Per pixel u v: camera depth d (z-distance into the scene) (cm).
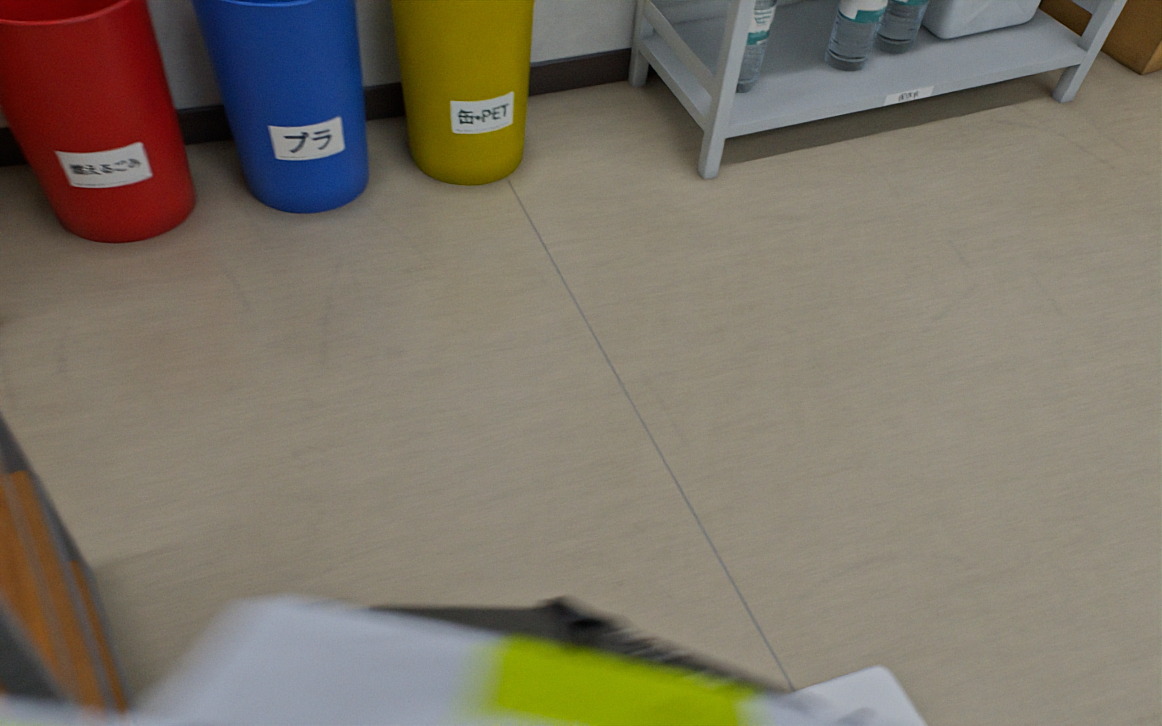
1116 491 152.6
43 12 173.1
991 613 137.0
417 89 185.3
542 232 189.2
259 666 11.2
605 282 180.1
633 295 178.0
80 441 149.6
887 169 208.1
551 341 168.8
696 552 140.8
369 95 207.9
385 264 180.5
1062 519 148.4
